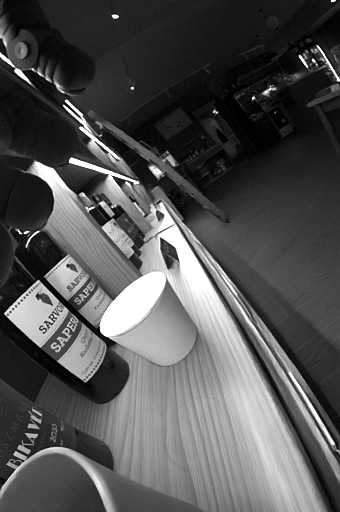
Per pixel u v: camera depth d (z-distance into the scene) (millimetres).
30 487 54
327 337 660
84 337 207
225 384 141
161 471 101
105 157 1438
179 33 1786
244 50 3238
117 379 209
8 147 58
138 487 53
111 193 933
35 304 179
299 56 3033
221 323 204
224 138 8825
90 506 63
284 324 886
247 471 73
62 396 269
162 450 117
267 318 997
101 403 201
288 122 4249
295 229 1409
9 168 53
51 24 835
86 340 207
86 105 2354
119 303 238
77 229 351
